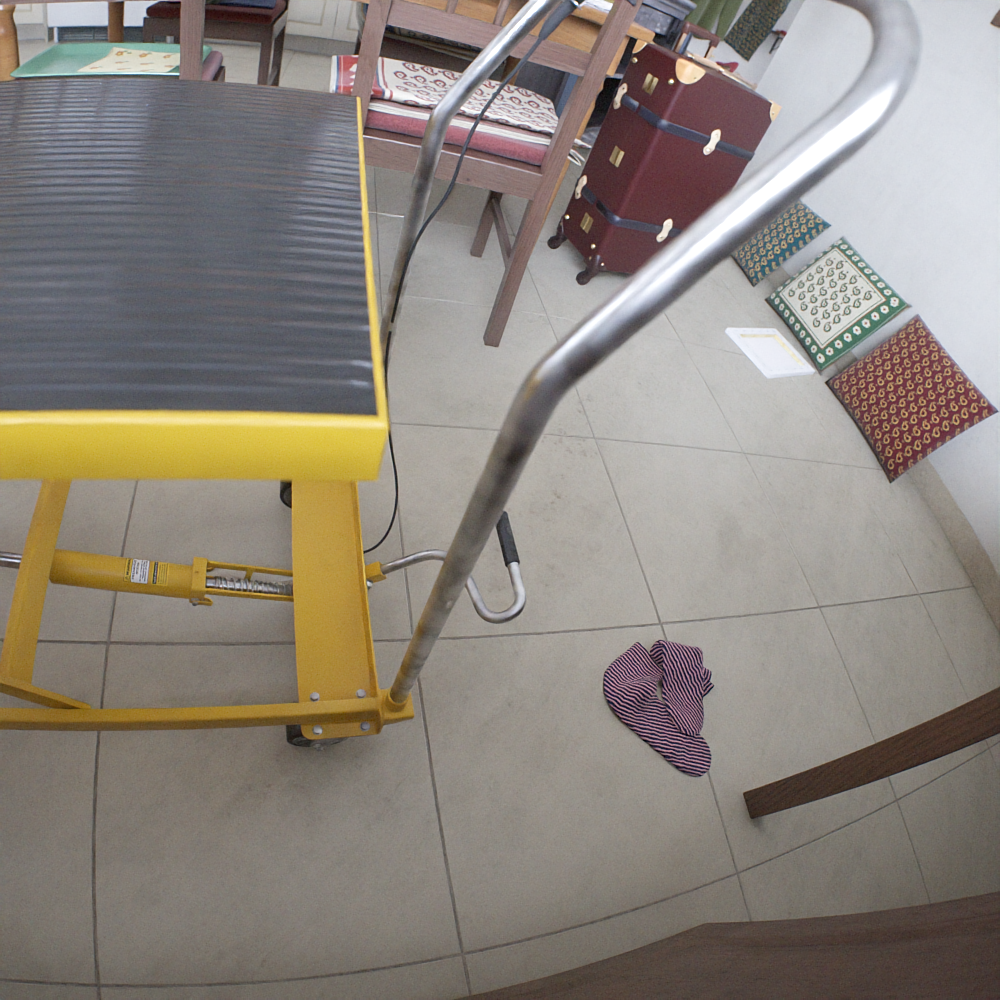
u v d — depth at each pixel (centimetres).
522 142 101.9
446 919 63.1
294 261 27.2
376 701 63.4
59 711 49.9
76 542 74.9
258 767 67.1
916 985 23.8
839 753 96.2
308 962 55.1
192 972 49.8
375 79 99.4
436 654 84.9
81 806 55.9
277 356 22.8
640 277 22.6
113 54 81.8
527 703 84.8
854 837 86.2
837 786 68.3
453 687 82.7
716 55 334.4
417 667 52.7
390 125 93.6
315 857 62.9
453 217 169.7
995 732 48.5
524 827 73.4
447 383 121.1
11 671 44.8
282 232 28.5
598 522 111.1
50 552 54.5
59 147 28.3
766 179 19.0
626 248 158.1
